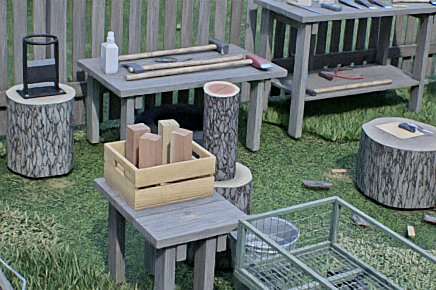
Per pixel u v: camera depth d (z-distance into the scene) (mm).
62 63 5028
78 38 5124
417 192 4571
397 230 4412
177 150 3442
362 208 4638
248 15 5716
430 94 6471
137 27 5309
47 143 4634
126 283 3766
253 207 4571
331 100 6104
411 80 5948
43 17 4958
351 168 5153
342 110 5903
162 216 3311
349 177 5024
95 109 5121
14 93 4679
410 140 4631
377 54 6272
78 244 4068
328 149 5421
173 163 3368
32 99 4604
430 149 4522
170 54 5289
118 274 3688
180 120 5511
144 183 3320
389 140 4610
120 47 5296
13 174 4766
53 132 4626
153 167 3319
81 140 5306
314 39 5969
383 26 6170
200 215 3340
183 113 5493
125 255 4000
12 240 3947
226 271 3922
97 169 4908
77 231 4190
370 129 4753
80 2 5049
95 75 4854
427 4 5775
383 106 6077
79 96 5263
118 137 5391
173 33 5461
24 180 4702
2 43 4878
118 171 3426
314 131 5709
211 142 3742
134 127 3457
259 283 3152
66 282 3623
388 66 6243
